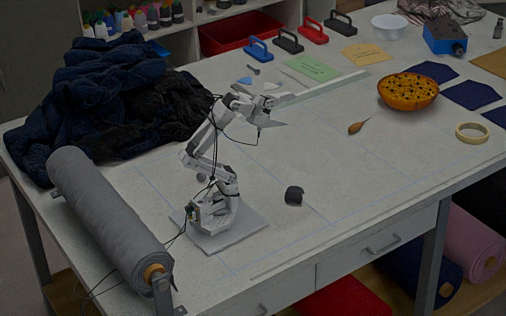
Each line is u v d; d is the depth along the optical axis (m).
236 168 1.876
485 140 1.938
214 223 1.649
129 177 1.856
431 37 2.402
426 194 1.759
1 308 2.563
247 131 2.026
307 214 1.708
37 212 1.761
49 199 1.787
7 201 3.092
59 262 2.757
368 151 1.924
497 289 2.326
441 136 1.976
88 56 1.963
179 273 1.551
